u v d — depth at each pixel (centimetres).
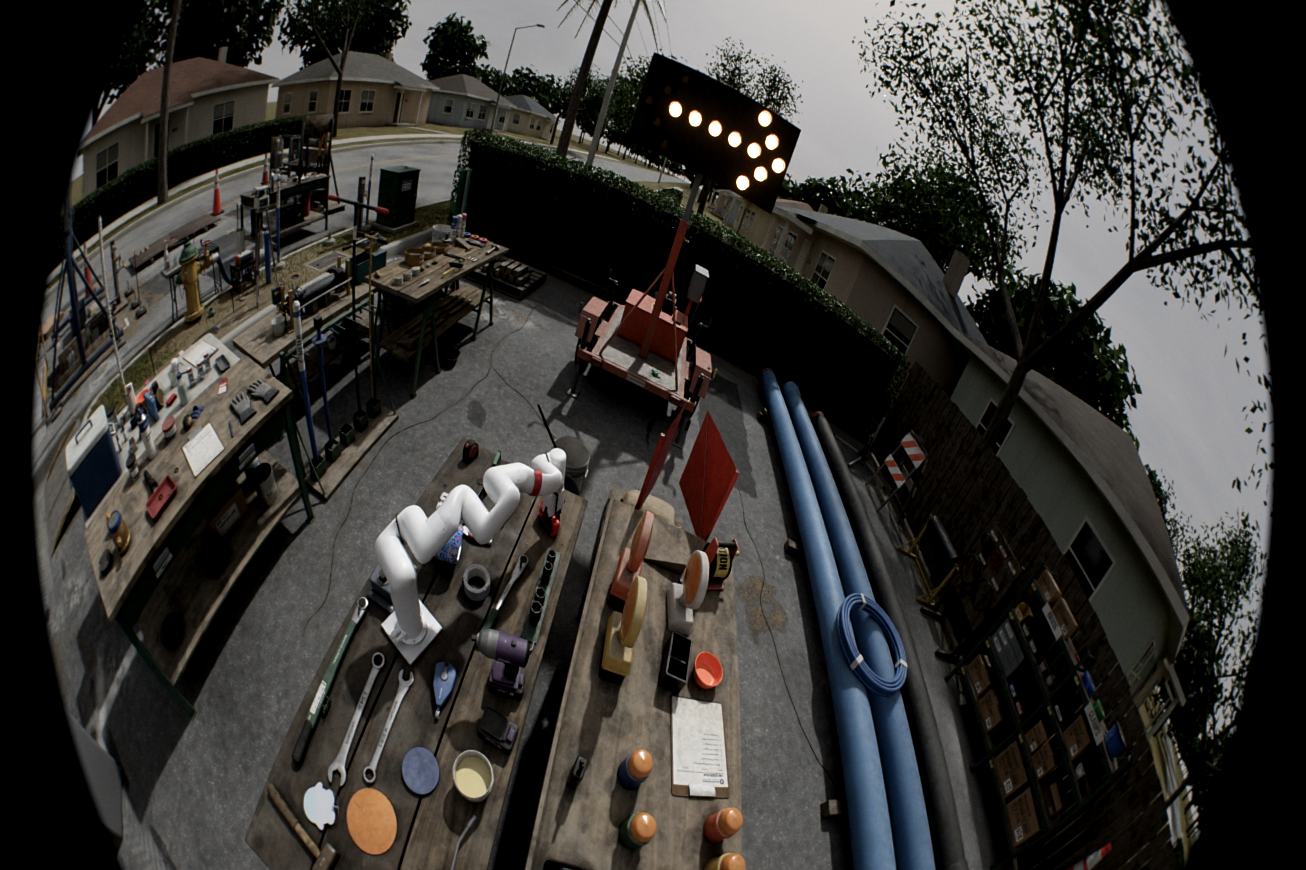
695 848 90.8
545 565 142.3
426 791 76.7
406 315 354.3
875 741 193.2
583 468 274.6
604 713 113.8
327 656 84.7
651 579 161.3
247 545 121.8
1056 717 154.0
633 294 435.1
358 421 235.6
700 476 210.6
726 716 128.2
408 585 91.1
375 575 106.3
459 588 127.6
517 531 157.2
